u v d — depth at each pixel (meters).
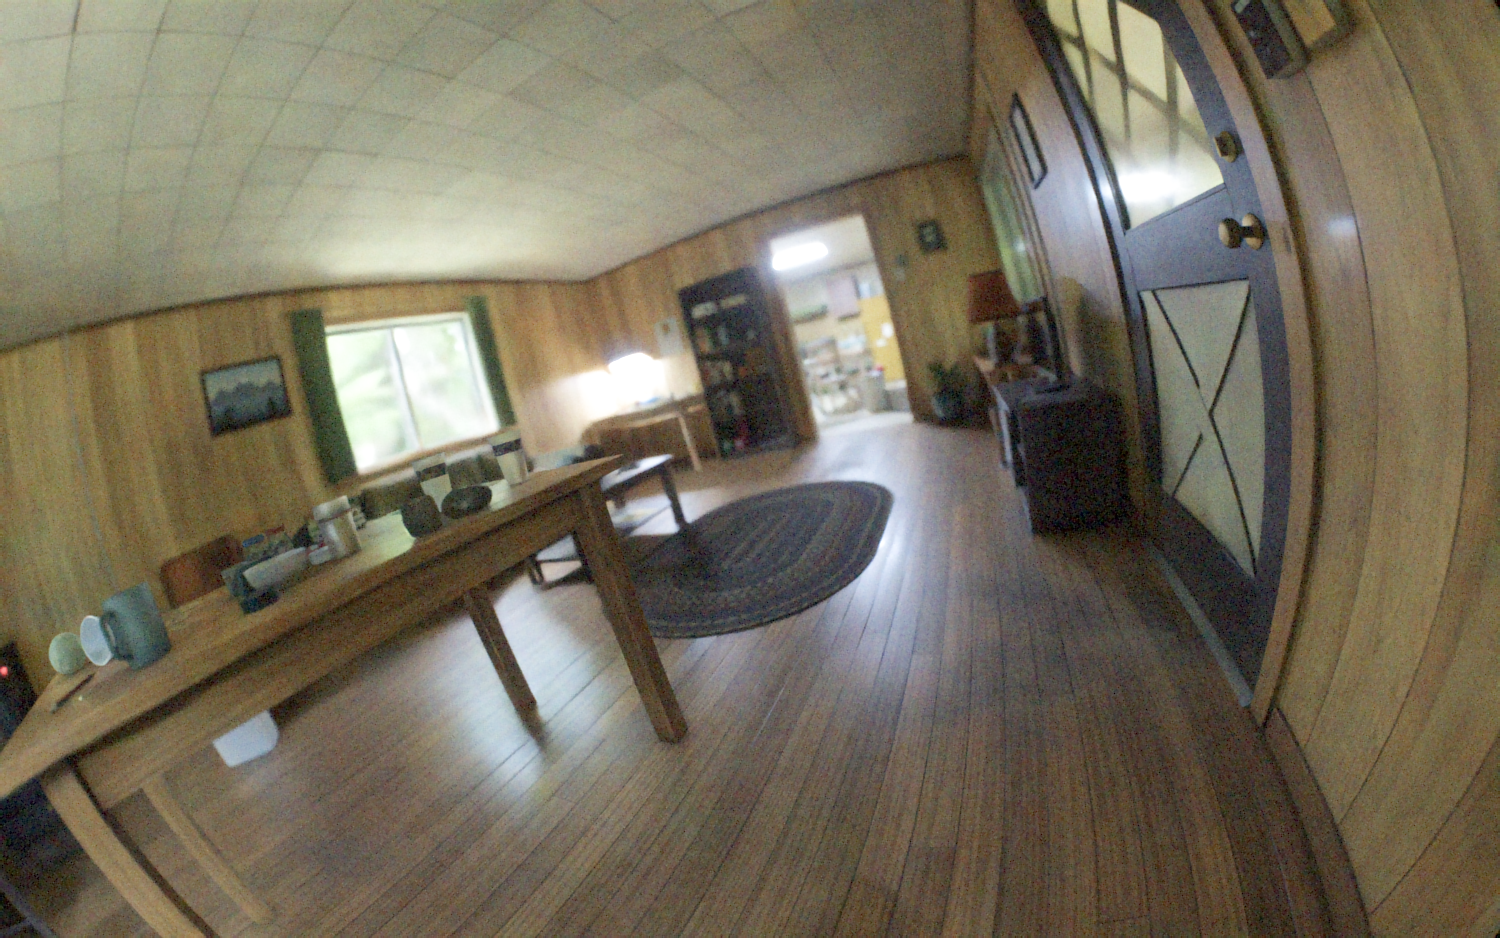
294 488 2.570
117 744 0.224
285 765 1.174
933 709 1.053
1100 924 0.404
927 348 4.326
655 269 5.177
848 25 1.698
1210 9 0.300
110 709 0.212
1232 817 0.430
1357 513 0.339
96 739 0.199
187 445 1.901
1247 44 0.276
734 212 4.440
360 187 1.897
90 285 1.017
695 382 5.368
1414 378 0.200
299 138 1.287
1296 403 0.470
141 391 1.612
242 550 2.054
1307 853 0.263
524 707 1.437
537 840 0.887
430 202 2.402
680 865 0.784
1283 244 0.405
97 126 0.443
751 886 0.706
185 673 0.314
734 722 1.214
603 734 1.269
